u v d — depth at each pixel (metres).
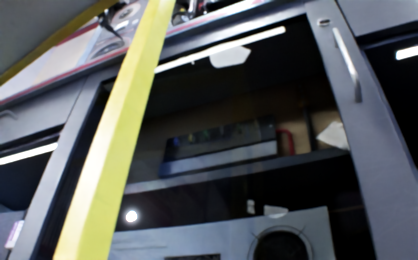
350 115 0.397
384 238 0.286
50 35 0.816
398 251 0.273
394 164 0.329
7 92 2.545
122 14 1.993
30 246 0.497
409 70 0.511
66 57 2.841
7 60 0.892
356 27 0.500
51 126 0.736
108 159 0.256
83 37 2.994
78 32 3.183
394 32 0.472
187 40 0.713
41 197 0.571
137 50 0.360
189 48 0.685
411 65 0.503
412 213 0.288
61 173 0.593
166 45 0.741
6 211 1.117
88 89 0.772
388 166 0.331
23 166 0.869
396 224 0.289
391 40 0.476
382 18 0.486
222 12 0.696
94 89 0.757
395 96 0.559
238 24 0.664
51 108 0.802
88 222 0.218
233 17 0.683
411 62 0.498
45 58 3.044
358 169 0.346
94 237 0.218
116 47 1.665
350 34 0.495
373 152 0.350
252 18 0.656
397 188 0.311
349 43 0.483
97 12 0.727
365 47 0.492
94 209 0.226
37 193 0.585
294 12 0.605
